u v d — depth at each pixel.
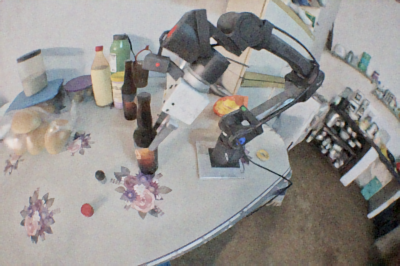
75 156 0.343
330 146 2.056
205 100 0.237
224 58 0.211
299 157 1.883
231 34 0.178
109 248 0.205
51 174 0.267
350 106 1.578
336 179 1.676
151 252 0.226
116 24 0.509
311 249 0.848
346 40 1.369
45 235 0.146
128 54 0.579
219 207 0.350
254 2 0.544
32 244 0.103
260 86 0.949
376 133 1.143
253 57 0.721
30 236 0.113
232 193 0.393
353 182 1.700
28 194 0.184
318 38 1.486
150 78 0.814
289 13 0.583
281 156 0.559
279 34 0.681
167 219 0.301
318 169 1.769
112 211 0.274
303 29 0.739
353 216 1.130
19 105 0.269
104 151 0.393
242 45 0.193
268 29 0.187
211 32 0.177
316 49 1.668
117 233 0.239
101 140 0.420
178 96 0.224
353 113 1.570
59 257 0.129
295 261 0.771
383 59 0.856
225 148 0.393
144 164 0.339
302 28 0.727
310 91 0.303
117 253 0.202
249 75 0.782
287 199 1.294
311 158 1.937
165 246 0.244
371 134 1.266
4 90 0.238
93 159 0.360
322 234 0.969
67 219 0.209
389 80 0.876
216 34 0.181
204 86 0.238
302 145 2.153
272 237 0.962
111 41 0.557
